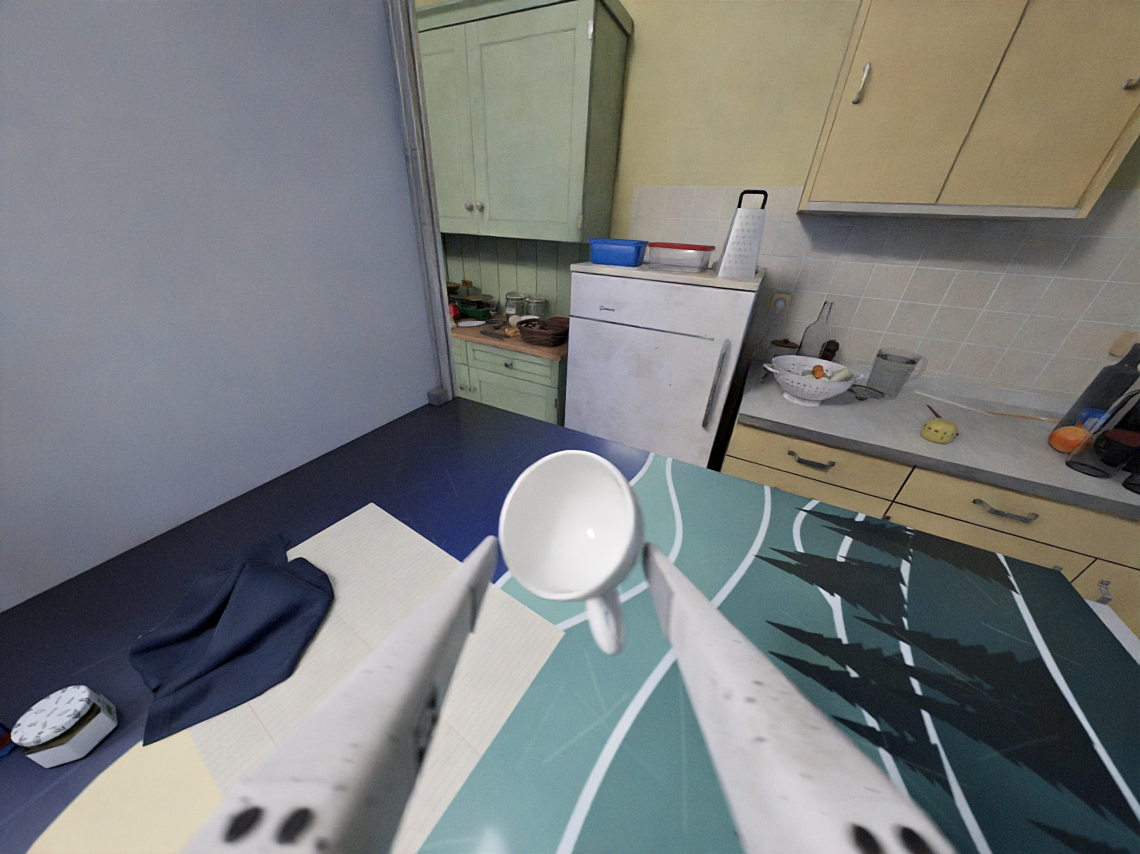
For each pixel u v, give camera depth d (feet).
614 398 4.227
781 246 4.474
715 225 4.697
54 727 1.047
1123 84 2.548
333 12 1.965
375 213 2.450
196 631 1.434
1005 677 1.453
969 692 1.398
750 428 3.687
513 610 1.604
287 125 1.914
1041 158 2.837
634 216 5.094
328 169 2.135
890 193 3.243
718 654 0.308
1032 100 2.748
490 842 1.006
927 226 3.840
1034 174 2.883
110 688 1.280
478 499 2.225
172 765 1.113
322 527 1.972
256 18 1.710
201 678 1.274
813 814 0.190
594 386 4.284
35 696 1.250
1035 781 1.174
